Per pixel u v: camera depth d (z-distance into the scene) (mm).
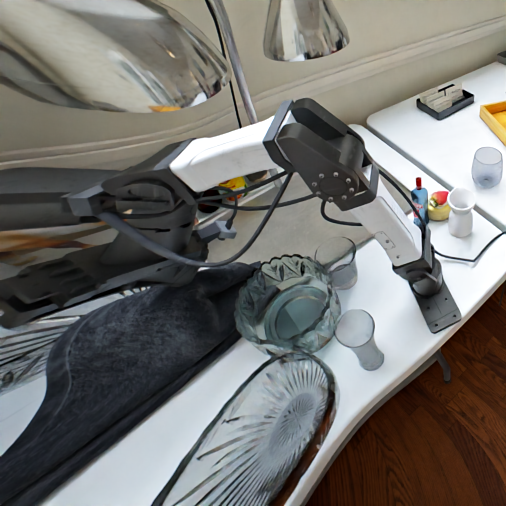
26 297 429
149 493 485
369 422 1024
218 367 546
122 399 522
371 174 489
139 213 436
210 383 534
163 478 488
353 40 1095
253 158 410
